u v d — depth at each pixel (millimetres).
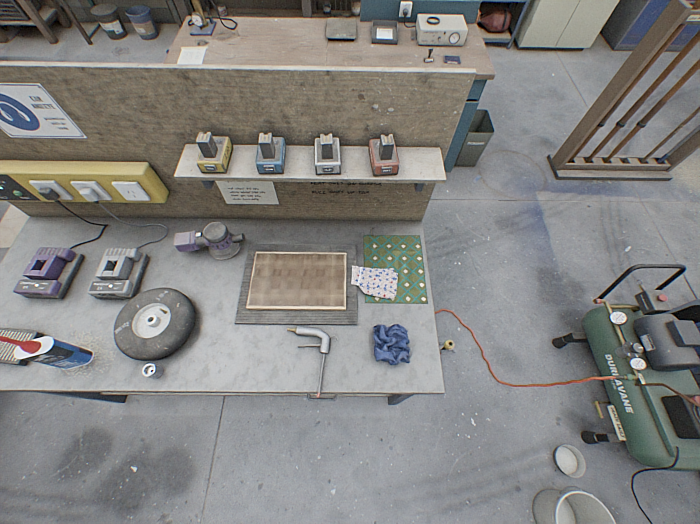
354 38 1985
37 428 1733
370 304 1145
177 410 1785
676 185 2666
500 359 1945
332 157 885
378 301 1150
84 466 1651
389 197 1199
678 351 1353
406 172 933
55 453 1678
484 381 1881
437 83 808
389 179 921
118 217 1320
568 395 1849
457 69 787
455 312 2090
